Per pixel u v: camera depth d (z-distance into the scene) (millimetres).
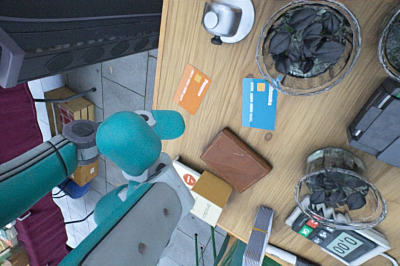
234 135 388
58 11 412
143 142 69
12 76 369
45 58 384
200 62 365
